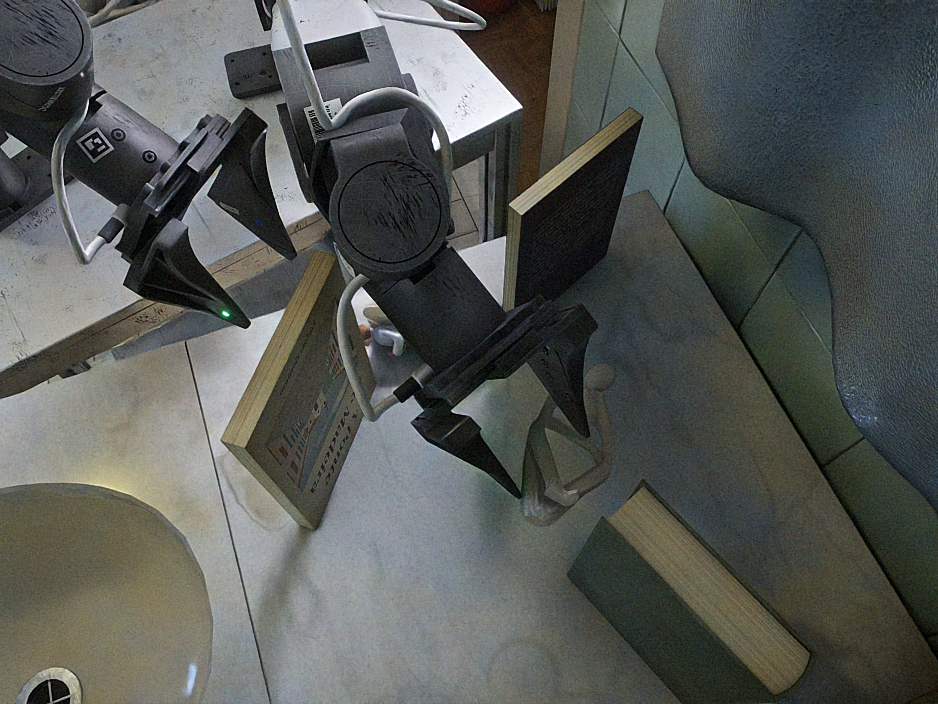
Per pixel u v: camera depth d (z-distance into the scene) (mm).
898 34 373
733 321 741
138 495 638
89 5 1912
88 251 460
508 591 599
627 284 725
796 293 625
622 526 435
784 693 392
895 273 400
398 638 585
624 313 711
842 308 464
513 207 534
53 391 682
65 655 735
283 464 504
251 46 954
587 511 627
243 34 964
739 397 671
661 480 638
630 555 432
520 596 597
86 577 754
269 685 571
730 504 628
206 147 464
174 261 456
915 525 578
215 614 594
